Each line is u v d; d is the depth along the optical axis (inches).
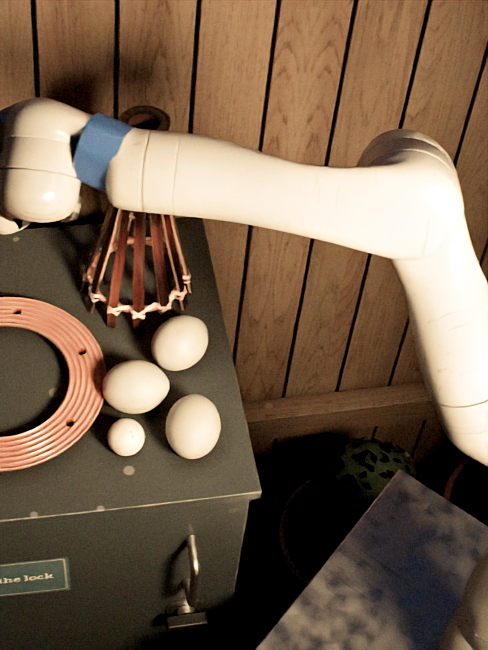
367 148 38.07
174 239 54.33
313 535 80.64
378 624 52.03
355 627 51.82
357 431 86.60
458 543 55.54
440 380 38.95
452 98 62.91
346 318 75.70
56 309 55.14
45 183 36.13
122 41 55.51
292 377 79.45
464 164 67.05
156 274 54.17
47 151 36.25
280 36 57.31
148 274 58.36
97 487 49.24
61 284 57.27
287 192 35.70
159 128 49.65
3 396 52.09
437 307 39.04
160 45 56.18
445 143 65.42
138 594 55.54
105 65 56.37
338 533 72.26
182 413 49.72
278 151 63.17
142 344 55.13
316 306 74.07
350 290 73.58
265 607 86.40
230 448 51.43
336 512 71.80
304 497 81.09
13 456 48.94
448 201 35.33
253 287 71.34
